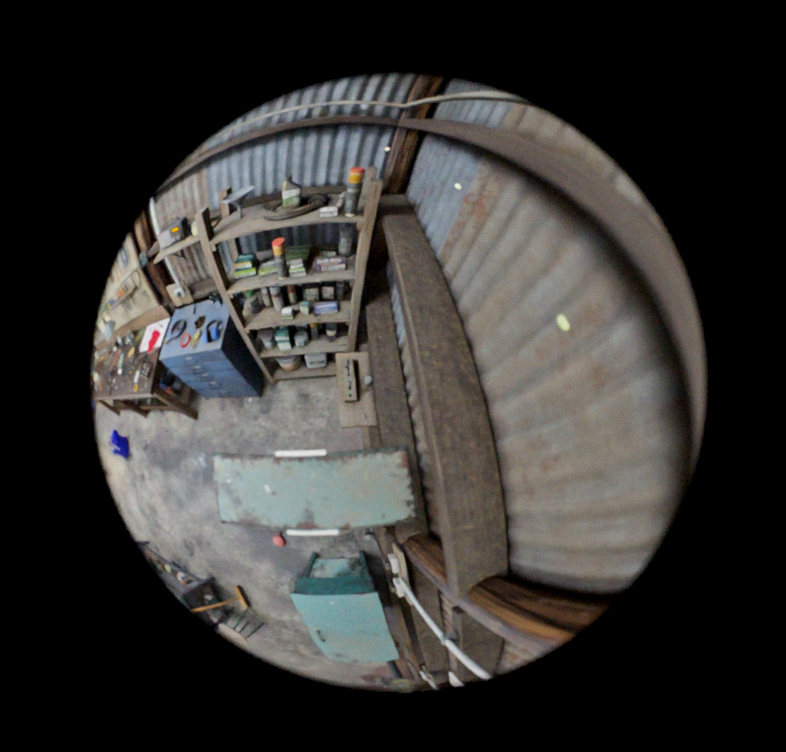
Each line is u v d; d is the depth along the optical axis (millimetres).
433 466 467
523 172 248
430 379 511
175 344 993
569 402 301
